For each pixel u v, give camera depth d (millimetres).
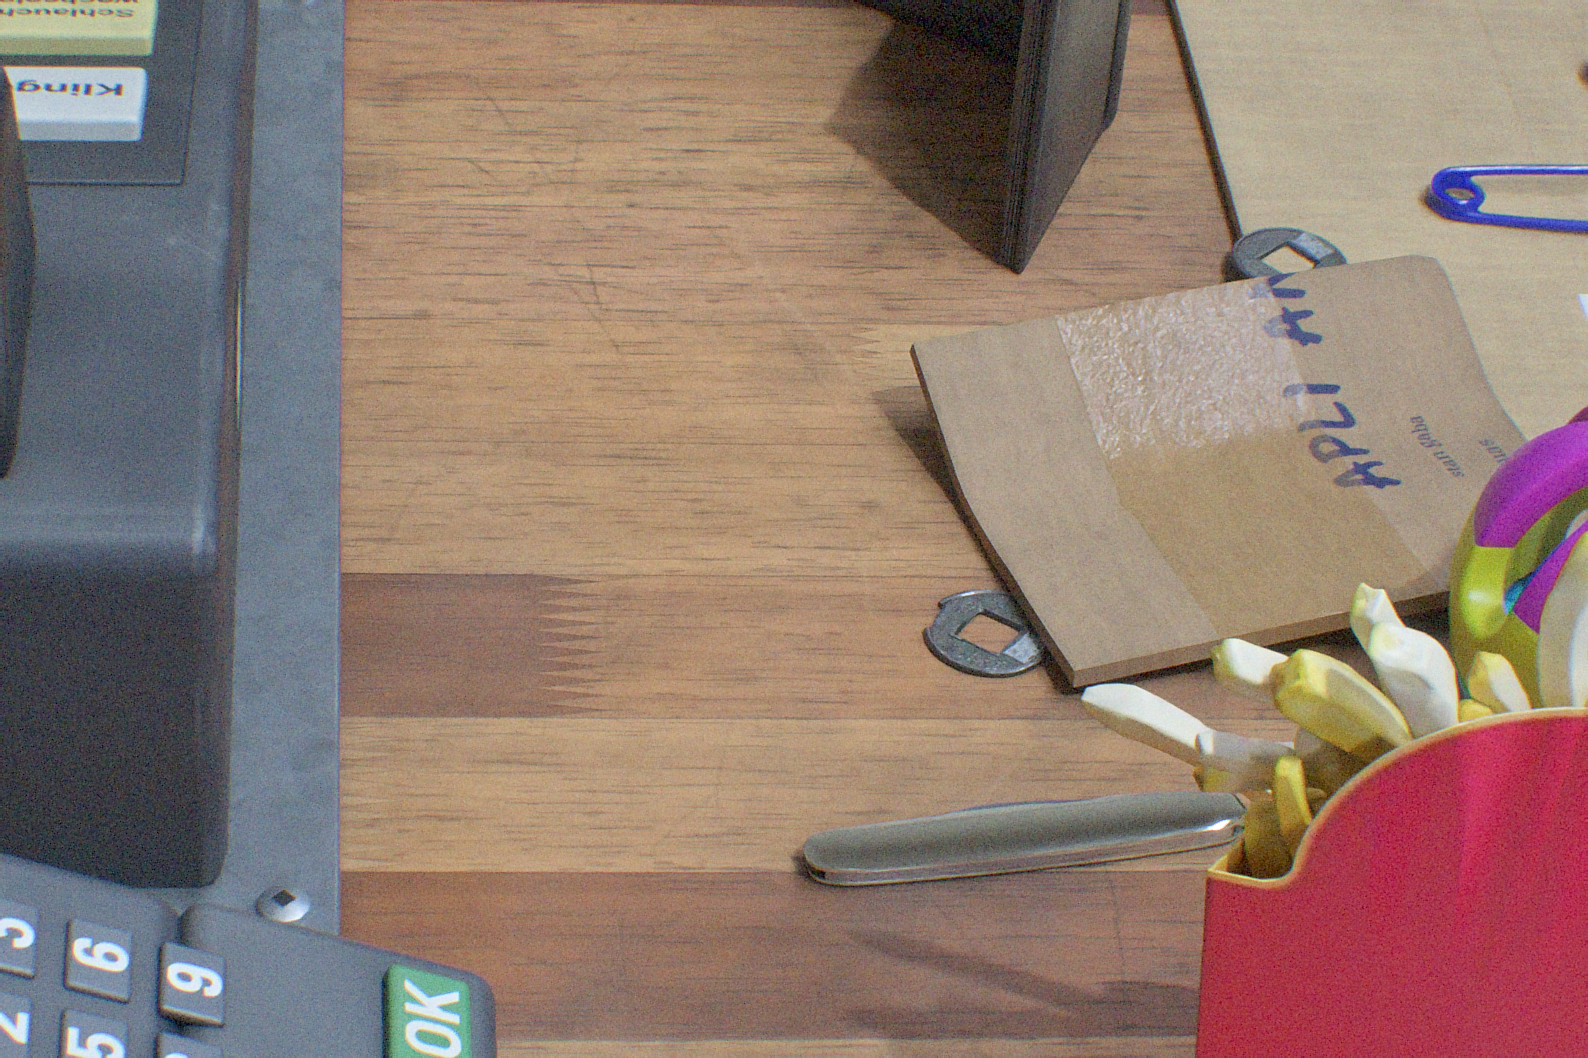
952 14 980
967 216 931
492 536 833
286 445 844
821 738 793
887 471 858
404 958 619
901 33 988
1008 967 749
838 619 821
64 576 697
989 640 819
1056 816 774
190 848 738
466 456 852
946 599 826
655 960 744
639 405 869
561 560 828
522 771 780
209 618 706
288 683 788
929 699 804
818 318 897
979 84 973
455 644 807
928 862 762
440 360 876
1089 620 816
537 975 739
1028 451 853
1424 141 962
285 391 858
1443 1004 660
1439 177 939
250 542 819
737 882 761
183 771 726
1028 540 837
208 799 732
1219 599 821
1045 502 846
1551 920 646
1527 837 634
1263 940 657
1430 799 631
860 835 766
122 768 724
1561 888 641
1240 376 869
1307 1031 669
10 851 735
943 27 984
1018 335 864
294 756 773
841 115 959
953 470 850
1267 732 804
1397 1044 668
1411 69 986
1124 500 847
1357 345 878
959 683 809
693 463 855
